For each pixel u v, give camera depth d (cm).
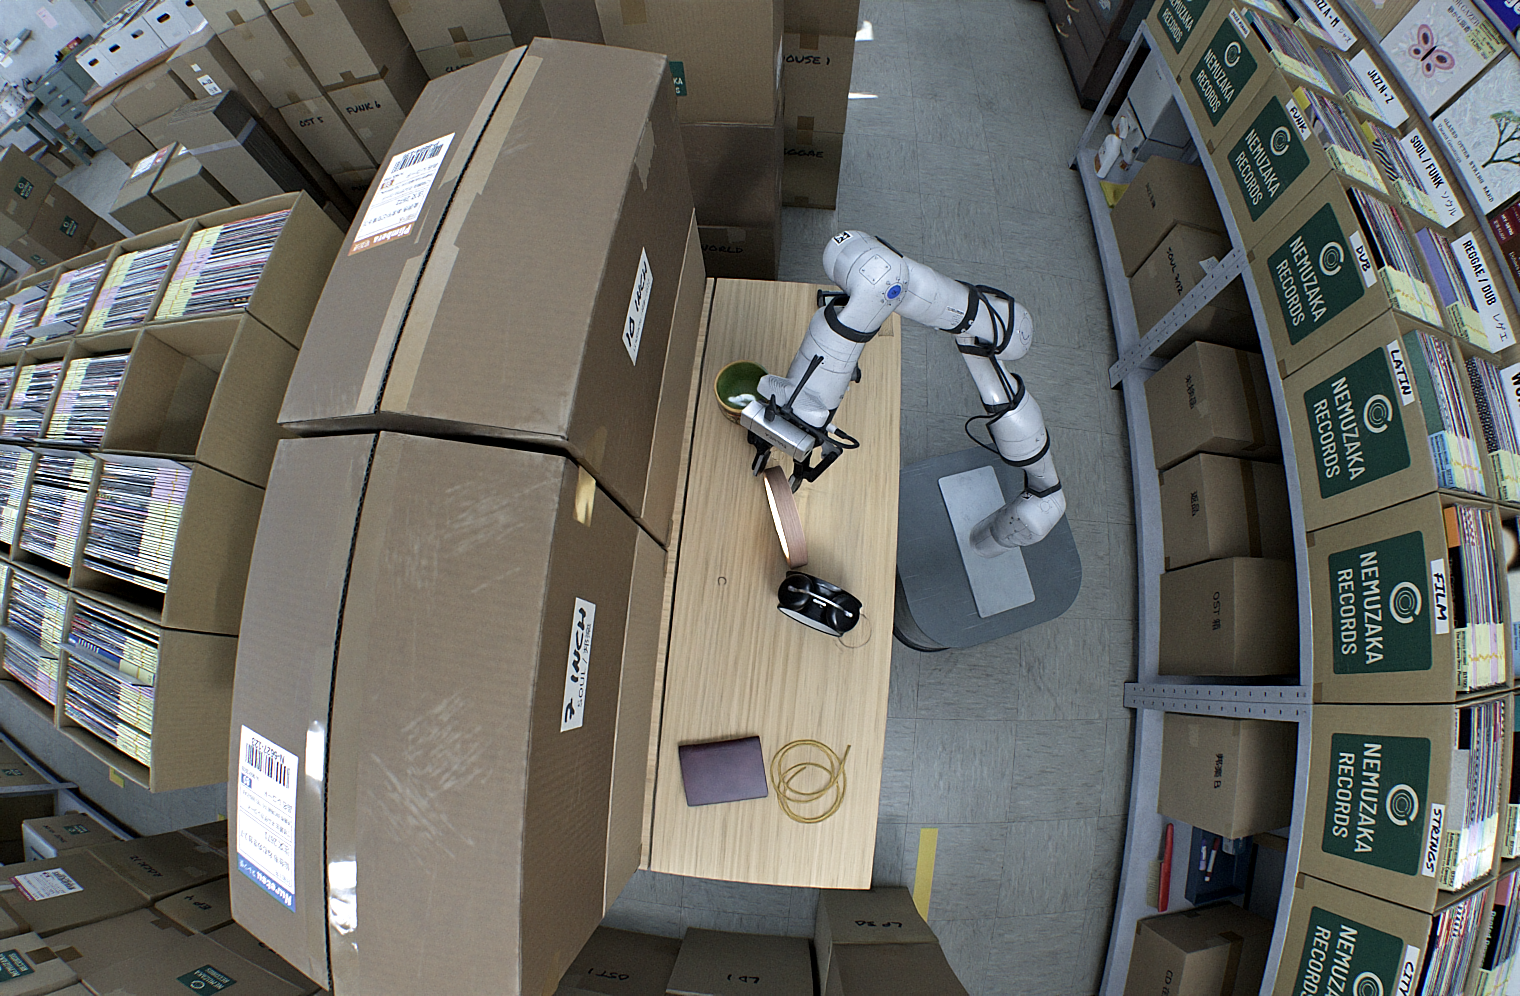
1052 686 158.0
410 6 116.2
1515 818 46.2
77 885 62.5
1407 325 69.7
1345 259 78.3
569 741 50.4
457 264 46.9
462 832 38.2
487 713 40.9
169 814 143.0
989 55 226.1
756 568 92.5
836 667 88.6
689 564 92.7
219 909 86.0
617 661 66.3
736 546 93.4
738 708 87.2
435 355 44.8
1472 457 62.8
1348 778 70.3
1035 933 139.1
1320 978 59.4
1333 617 82.2
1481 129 60.4
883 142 208.4
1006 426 93.0
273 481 46.4
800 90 148.0
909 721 156.7
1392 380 69.7
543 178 50.8
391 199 52.0
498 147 50.4
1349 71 91.5
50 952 40.4
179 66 101.6
